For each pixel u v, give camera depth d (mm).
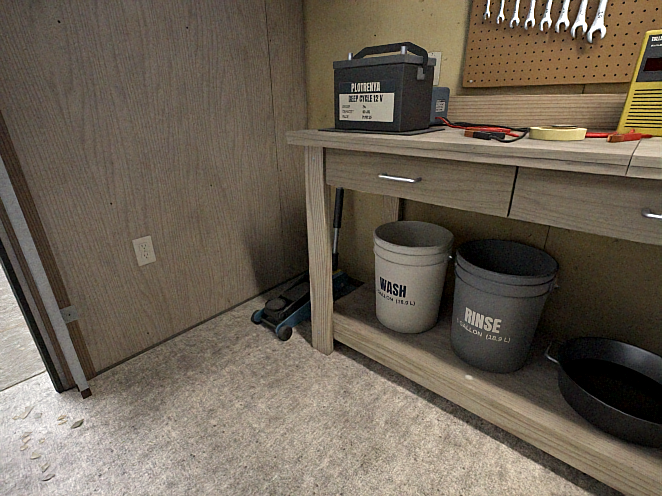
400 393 1283
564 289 1296
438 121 1274
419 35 1357
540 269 1154
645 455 881
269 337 1596
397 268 1242
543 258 1140
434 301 1310
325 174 1177
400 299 1291
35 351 1527
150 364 1442
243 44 1492
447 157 825
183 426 1164
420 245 1464
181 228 1491
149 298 1463
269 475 1008
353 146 994
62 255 1193
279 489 972
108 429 1158
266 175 1760
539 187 760
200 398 1273
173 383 1343
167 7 1242
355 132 1070
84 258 1245
